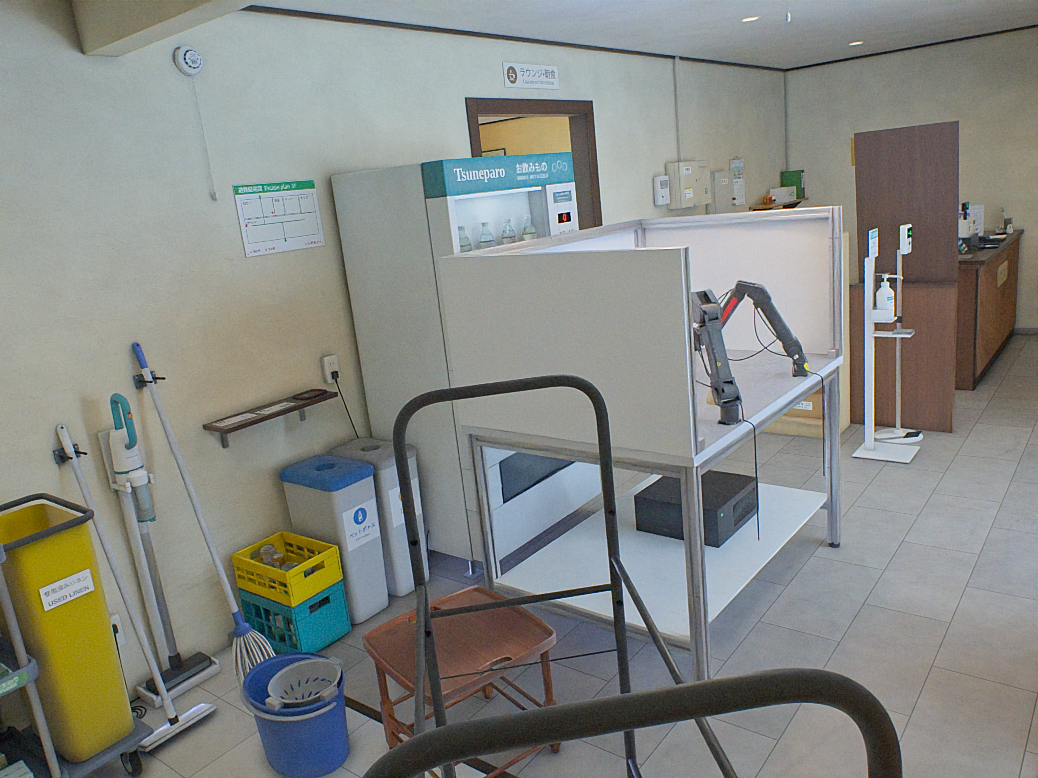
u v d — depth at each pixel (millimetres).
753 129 7079
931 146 4424
